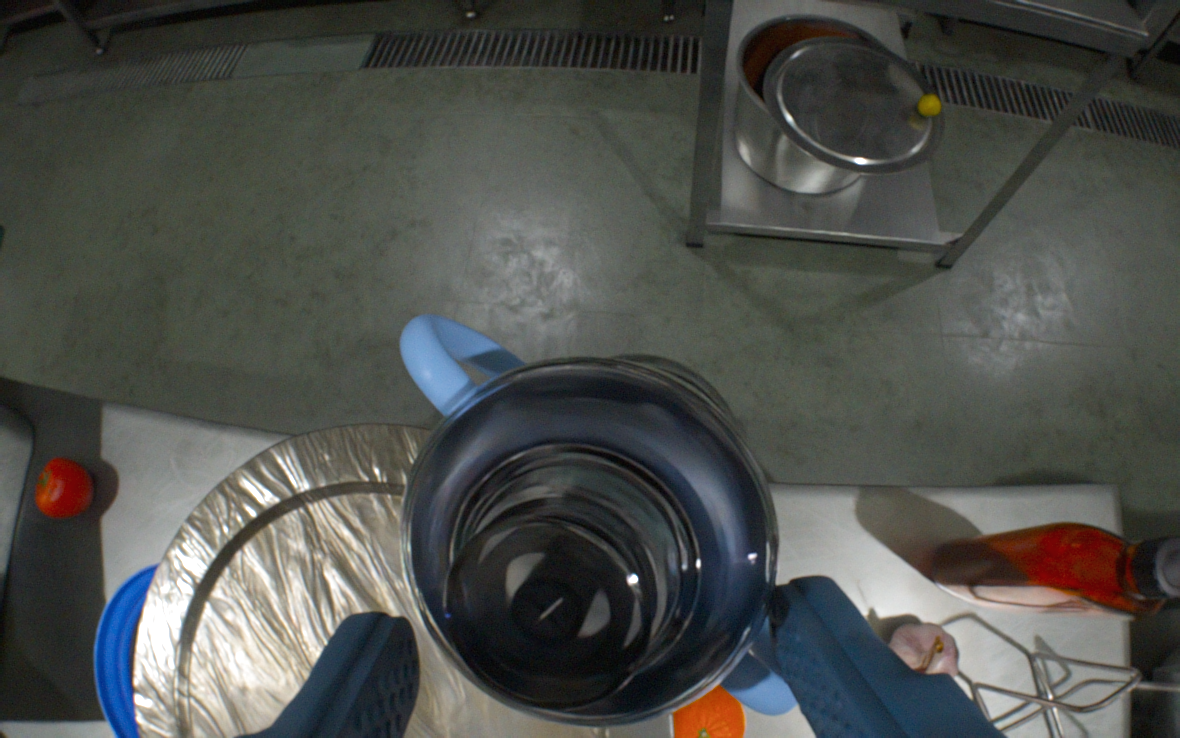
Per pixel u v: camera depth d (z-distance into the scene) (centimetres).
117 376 130.2
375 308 142.0
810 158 132.2
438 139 163.4
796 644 8.6
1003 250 156.2
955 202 161.7
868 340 143.9
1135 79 190.6
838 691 7.0
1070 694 37.5
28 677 33.2
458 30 182.3
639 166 161.4
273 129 164.5
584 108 169.2
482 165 160.1
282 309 140.7
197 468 43.2
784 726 38.3
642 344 141.2
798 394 137.8
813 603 9.0
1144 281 154.9
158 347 134.4
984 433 135.4
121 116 167.6
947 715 6.0
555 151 162.6
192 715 23.5
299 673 25.3
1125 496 129.4
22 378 127.0
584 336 141.4
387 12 186.2
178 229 149.2
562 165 160.7
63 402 44.2
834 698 7.0
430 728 24.8
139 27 188.0
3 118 169.5
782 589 9.6
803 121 122.8
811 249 153.2
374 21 184.3
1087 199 165.6
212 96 170.5
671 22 184.4
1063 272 154.4
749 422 134.8
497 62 188.9
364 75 173.6
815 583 9.6
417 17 184.9
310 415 130.3
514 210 154.5
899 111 125.5
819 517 44.6
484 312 142.8
